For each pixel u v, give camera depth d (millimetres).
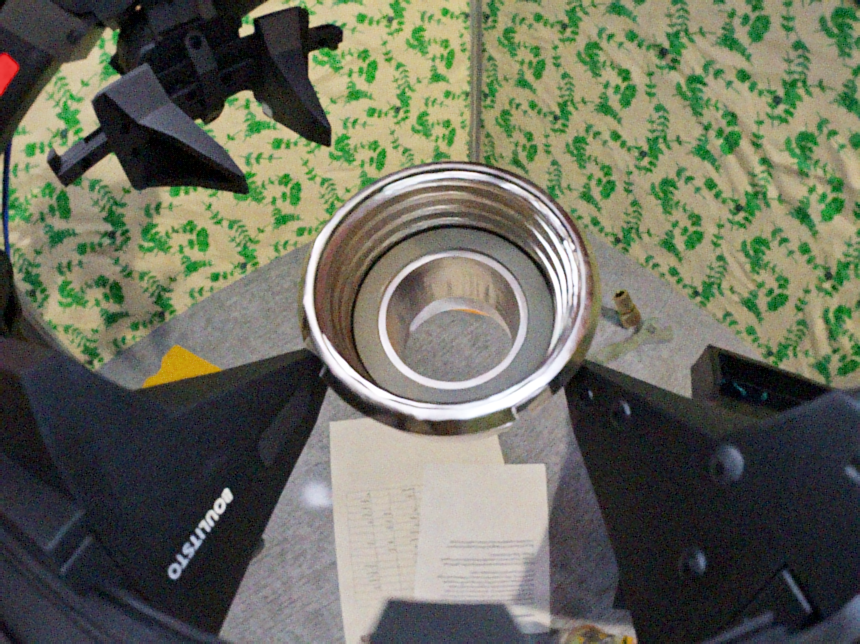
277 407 71
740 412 282
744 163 375
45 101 246
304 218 698
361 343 102
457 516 379
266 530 367
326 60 516
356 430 459
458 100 745
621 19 398
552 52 543
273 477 69
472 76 713
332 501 396
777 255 389
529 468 413
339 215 88
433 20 571
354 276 103
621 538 58
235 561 54
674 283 602
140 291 535
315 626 290
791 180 316
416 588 323
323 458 434
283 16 121
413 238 113
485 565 338
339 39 167
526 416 462
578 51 502
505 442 440
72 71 253
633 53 424
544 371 68
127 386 505
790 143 290
